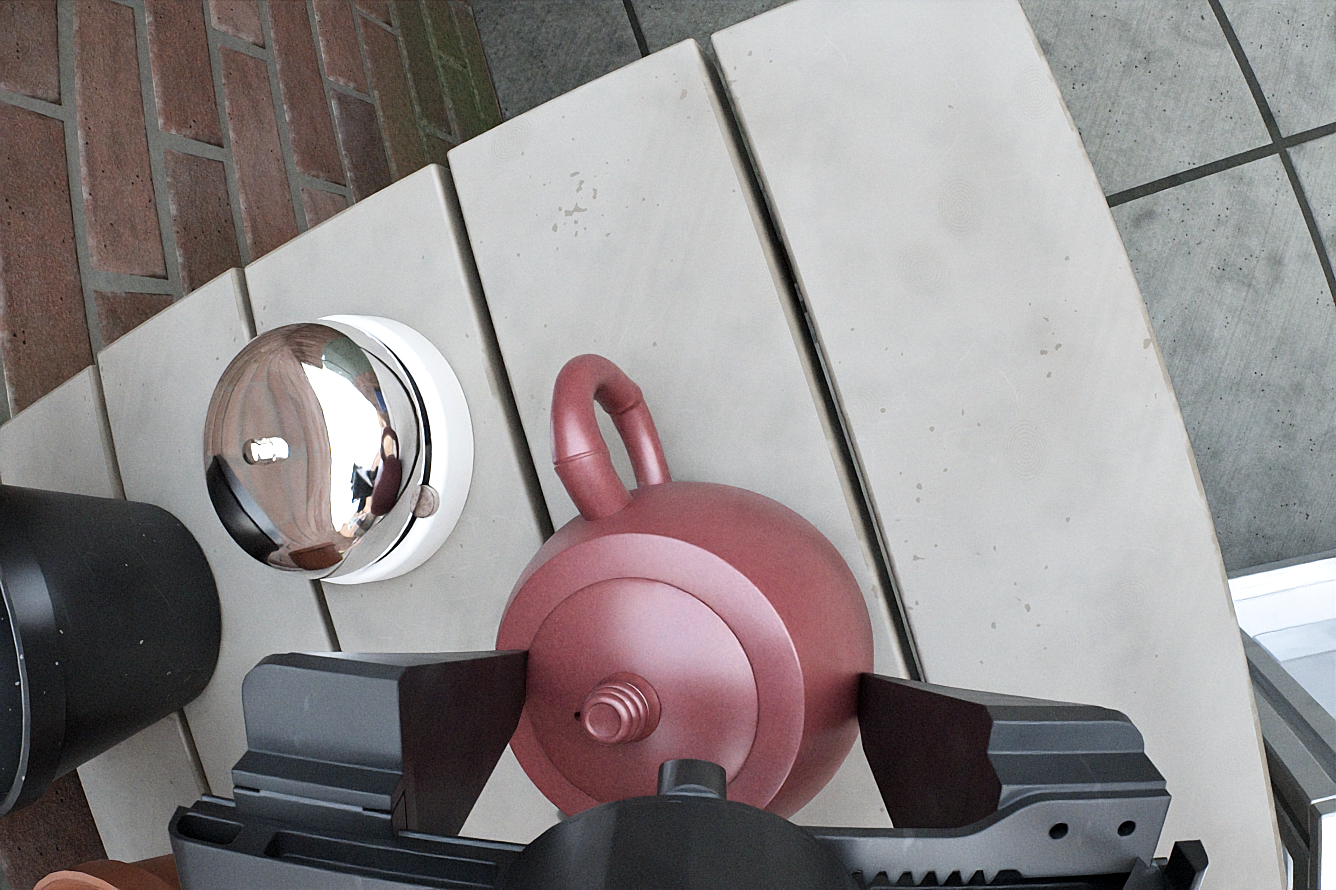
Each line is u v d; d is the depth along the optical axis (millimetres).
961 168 258
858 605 243
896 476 266
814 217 271
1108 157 929
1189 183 904
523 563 301
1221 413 903
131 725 299
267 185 679
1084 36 929
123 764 366
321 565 280
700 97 280
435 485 291
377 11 913
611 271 290
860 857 144
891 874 145
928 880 151
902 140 263
